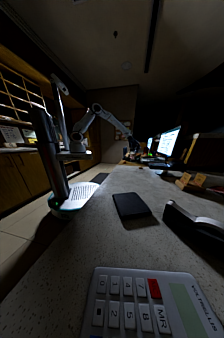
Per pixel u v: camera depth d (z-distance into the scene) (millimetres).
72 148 775
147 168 714
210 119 5436
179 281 120
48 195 1348
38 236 763
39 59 1424
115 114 2736
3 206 915
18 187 1017
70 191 1070
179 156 1235
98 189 380
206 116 4871
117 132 2938
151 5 993
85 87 2495
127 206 261
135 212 239
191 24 1145
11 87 1033
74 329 95
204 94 2738
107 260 151
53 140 723
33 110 580
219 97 2895
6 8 1010
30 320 99
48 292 118
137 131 6978
